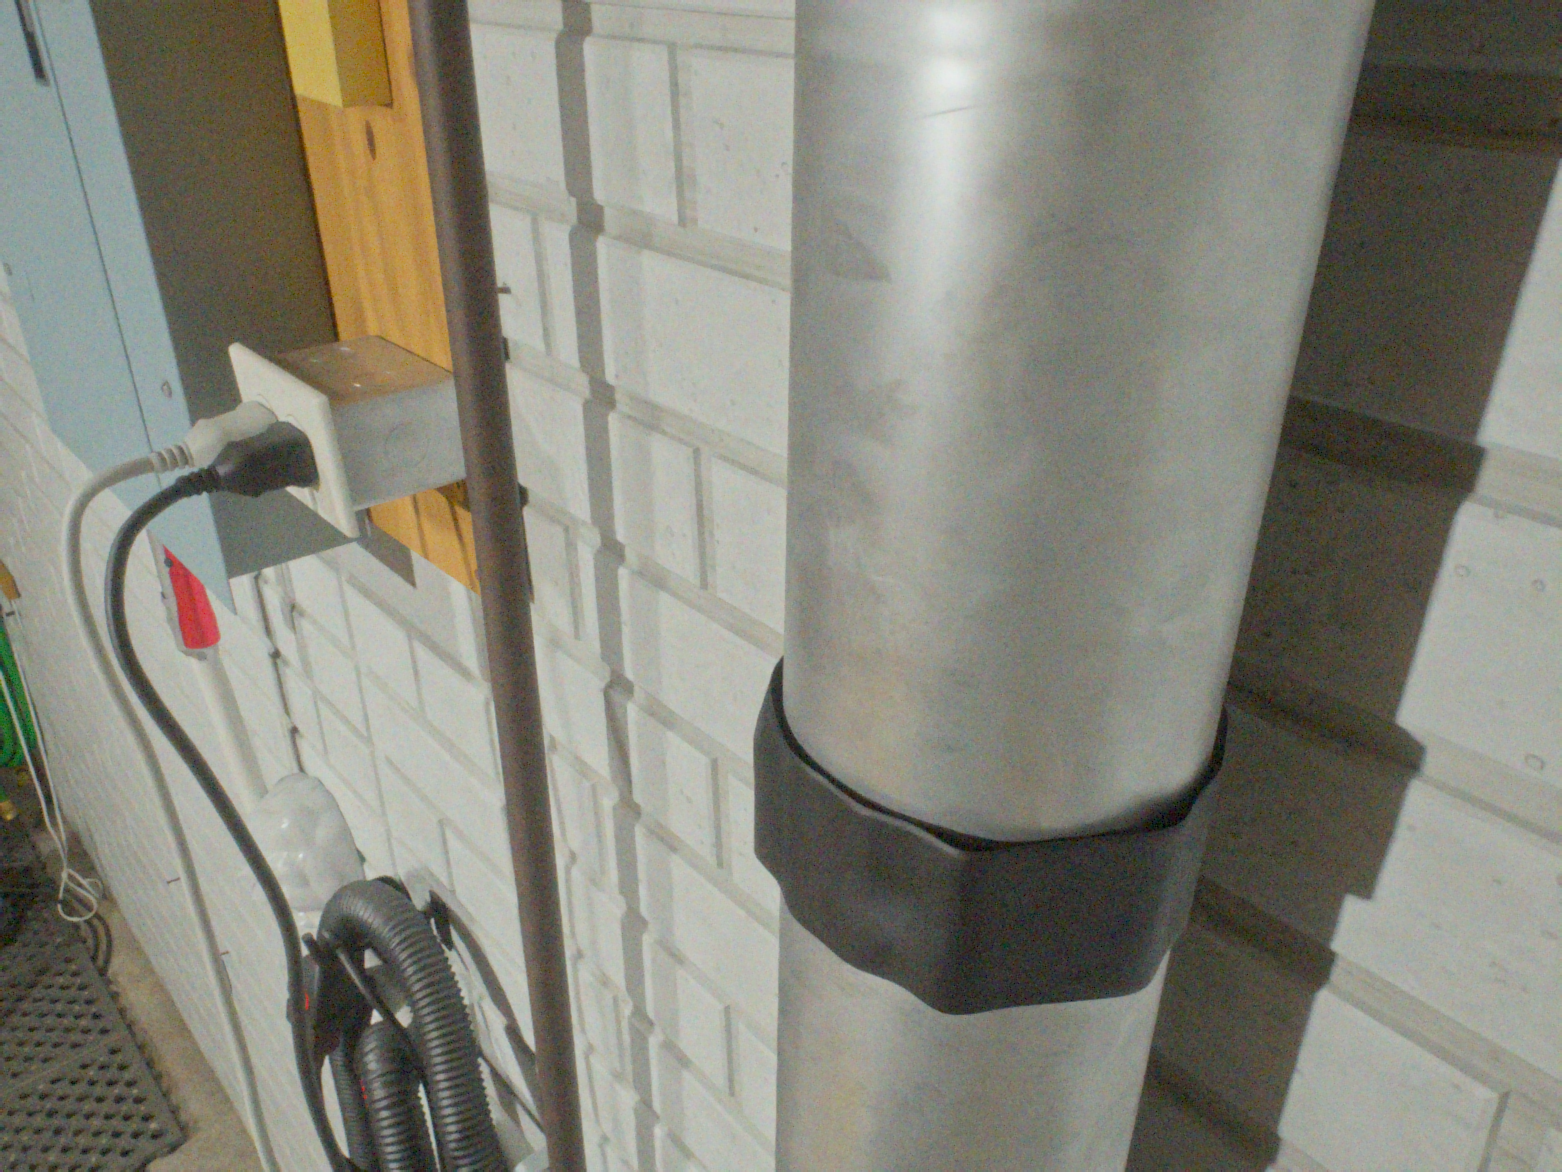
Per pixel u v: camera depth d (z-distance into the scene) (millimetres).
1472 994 343
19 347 1684
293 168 720
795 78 252
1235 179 219
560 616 698
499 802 856
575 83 534
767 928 631
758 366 496
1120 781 279
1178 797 295
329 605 1007
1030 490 243
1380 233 301
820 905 315
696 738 632
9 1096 2366
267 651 1193
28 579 2308
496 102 586
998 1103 323
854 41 225
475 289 531
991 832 283
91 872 2926
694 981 709
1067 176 216
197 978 2207
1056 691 264
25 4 700
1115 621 258
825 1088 347
